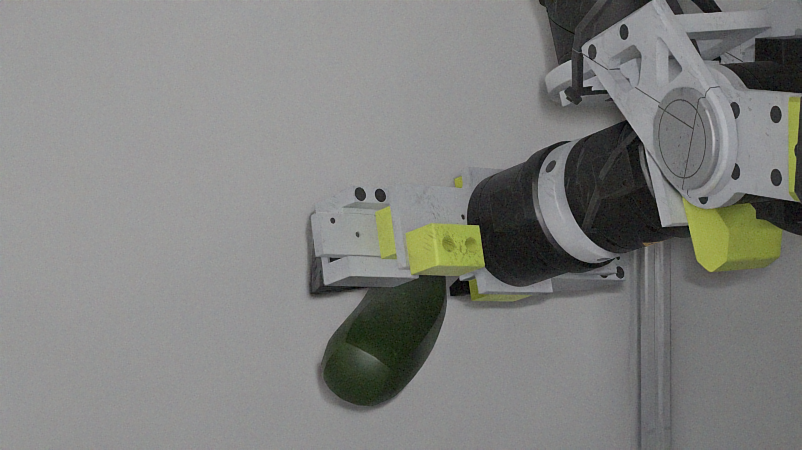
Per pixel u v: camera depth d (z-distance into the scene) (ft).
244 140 3.440
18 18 3.212
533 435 3.829
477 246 2.760
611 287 3.869
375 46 3.538
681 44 2.366
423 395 3.694
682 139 2.362
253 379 3.515
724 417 3.737
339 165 3.537
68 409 3.353
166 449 3.452
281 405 3.551
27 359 3.304
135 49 3.318
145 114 3.343
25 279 3.282
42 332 3.310
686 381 3.845
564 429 3.863
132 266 3.372
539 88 3.721
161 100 3.354
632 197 2.589
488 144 3.684
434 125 3.621
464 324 3.715
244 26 3.408
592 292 3.848
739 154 2.311
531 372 3.806
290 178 3.494
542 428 3.837
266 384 3.530
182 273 3.419
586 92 2.610
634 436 3.927
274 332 3.522
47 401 3.332
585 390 3.874
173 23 3.344
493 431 3.782
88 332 3.350
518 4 3.671
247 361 3.505
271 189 3.479
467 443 3.757
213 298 3.454
